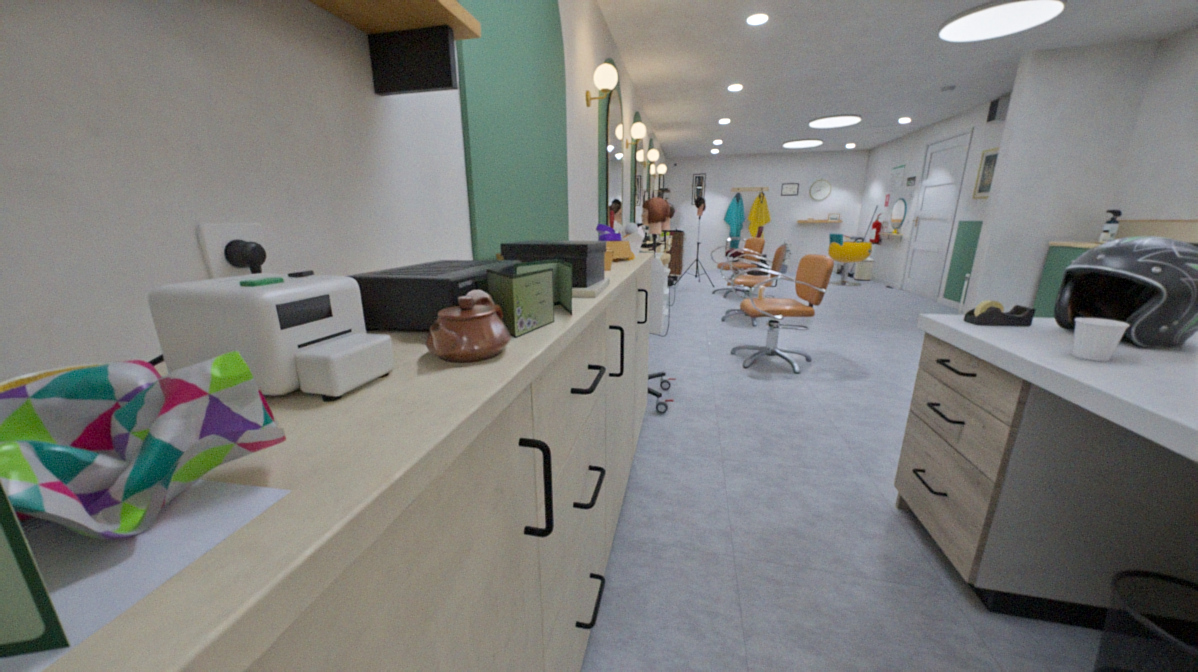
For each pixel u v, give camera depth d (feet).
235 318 1.210
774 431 7.180
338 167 2.448
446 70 2.540
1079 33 9.763
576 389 2.418
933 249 18.559
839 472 6.006
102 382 0.908
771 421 7.535
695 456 6.443
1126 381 2.742
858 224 27.070
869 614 3.851
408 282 1.958
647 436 7.051
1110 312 3.861
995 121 14.769
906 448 4.979
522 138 4.843
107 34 1.468
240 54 1.895
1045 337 3.755
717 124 18.802
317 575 0.721
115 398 0.927
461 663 1.321
